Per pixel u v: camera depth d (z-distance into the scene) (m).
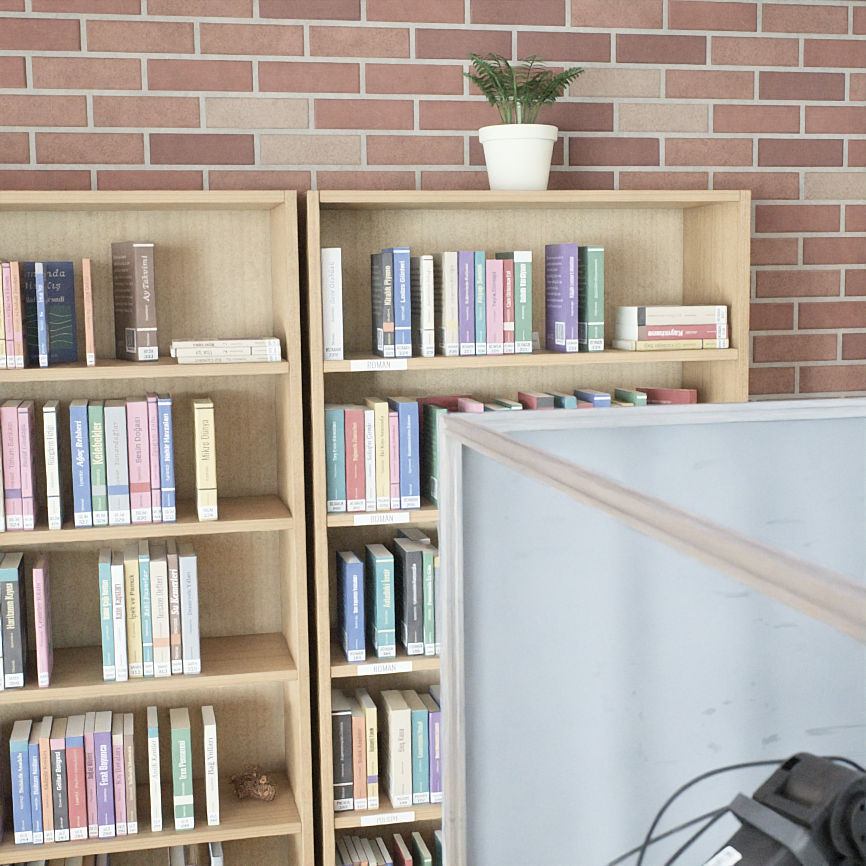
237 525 2.529
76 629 2.768
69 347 2.612
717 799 1.575
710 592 1.544
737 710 1.565
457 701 1.463
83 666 2.628
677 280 2.975
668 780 1.565
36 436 2.707
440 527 1.464
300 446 2.536
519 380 2.919
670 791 1.567
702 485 1.527
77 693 2.498
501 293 2.616
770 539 1.555
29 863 2.617
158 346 2.741
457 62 2.825
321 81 2.764
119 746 2.552
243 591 2.837
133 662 2.546
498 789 1.512
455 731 1.469
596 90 2.896
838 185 3.047
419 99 2.816
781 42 2.977
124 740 2.550
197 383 2.766
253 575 2.838
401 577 2.700
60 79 2.651
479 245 2.866
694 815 1.576
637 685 1.538
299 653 2.581
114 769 2.555
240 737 2.871
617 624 1.521
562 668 1.519
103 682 2.522
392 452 2.608
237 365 2.495
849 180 3.051
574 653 1.520
